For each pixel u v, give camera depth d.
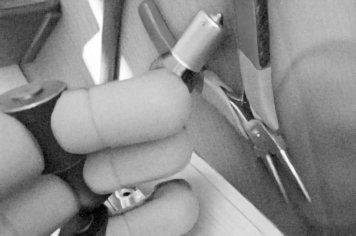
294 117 0.126
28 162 0.050
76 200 0.067
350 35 0.096
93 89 0.053
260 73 0.118
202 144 0.184
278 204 0.158
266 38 0.113
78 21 0.231
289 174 0.142
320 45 0.104
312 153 0.127
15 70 0.421
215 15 0.121
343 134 0.113
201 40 0.122
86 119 0.052
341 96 0.107
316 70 0.109
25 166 0.050
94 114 0.052
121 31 0.193
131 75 0.209
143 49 0.184
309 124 0.122
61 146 0.054
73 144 0.054
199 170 0.096
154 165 0.067
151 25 0.153
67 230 0.075
